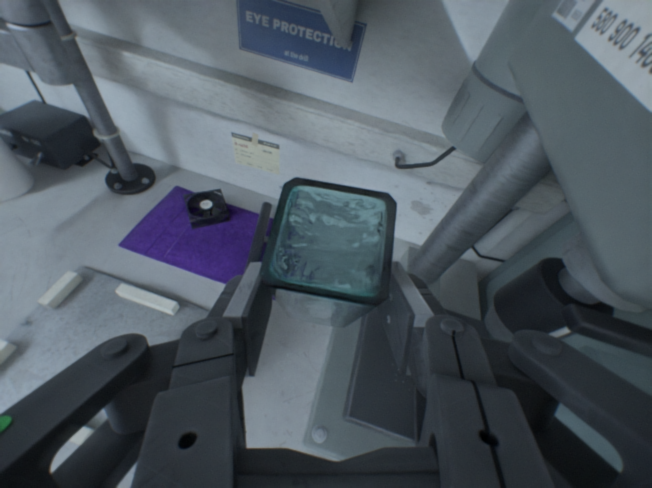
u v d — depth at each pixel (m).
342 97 0.448
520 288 0.165
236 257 0.549
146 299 0.447
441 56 0.372
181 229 0.569
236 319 0.075
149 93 0.545
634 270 0.082
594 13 0.135
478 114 0.279
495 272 0.609
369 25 0.368
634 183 0.090
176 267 0.519
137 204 0.592
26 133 0.549
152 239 0.544
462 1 0.327
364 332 0.302
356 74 0.417
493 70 0.257
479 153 0.297
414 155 0.444
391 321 0.092
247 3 0.388
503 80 0.252
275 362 0.446
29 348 0.398
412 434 0.251
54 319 0.426
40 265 0.481
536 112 0.157
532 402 0.060
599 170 0.104
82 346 0.410
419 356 0.071
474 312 0.563
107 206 0.577
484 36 0.345
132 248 0.525
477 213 0.274
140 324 0.441
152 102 0.560
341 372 0.425
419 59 0.381
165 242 0.544
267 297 0.105
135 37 0.469
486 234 0.574
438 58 0.374
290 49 0.416
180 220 0.582
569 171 0.118
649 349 0.085
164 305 0.445
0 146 0.507
